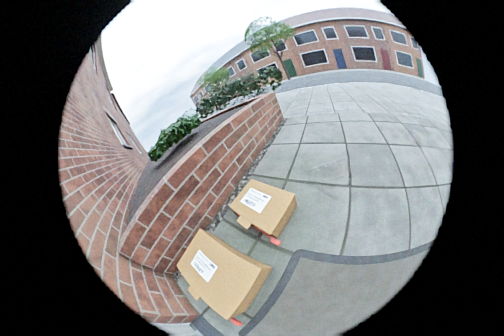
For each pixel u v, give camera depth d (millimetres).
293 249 277
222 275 190
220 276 188
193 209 424
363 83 1303
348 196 321
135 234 184
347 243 201
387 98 600
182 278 235
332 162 481
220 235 417
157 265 204
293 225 350
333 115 810
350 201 304
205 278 183
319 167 499
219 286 158
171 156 865
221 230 439
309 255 234
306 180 480
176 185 371
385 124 425
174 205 355
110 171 411
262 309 113
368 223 201
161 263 225
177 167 390
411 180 140
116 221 199
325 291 107
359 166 379
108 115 903
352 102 856
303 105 1285
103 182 249
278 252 287
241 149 670
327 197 369
